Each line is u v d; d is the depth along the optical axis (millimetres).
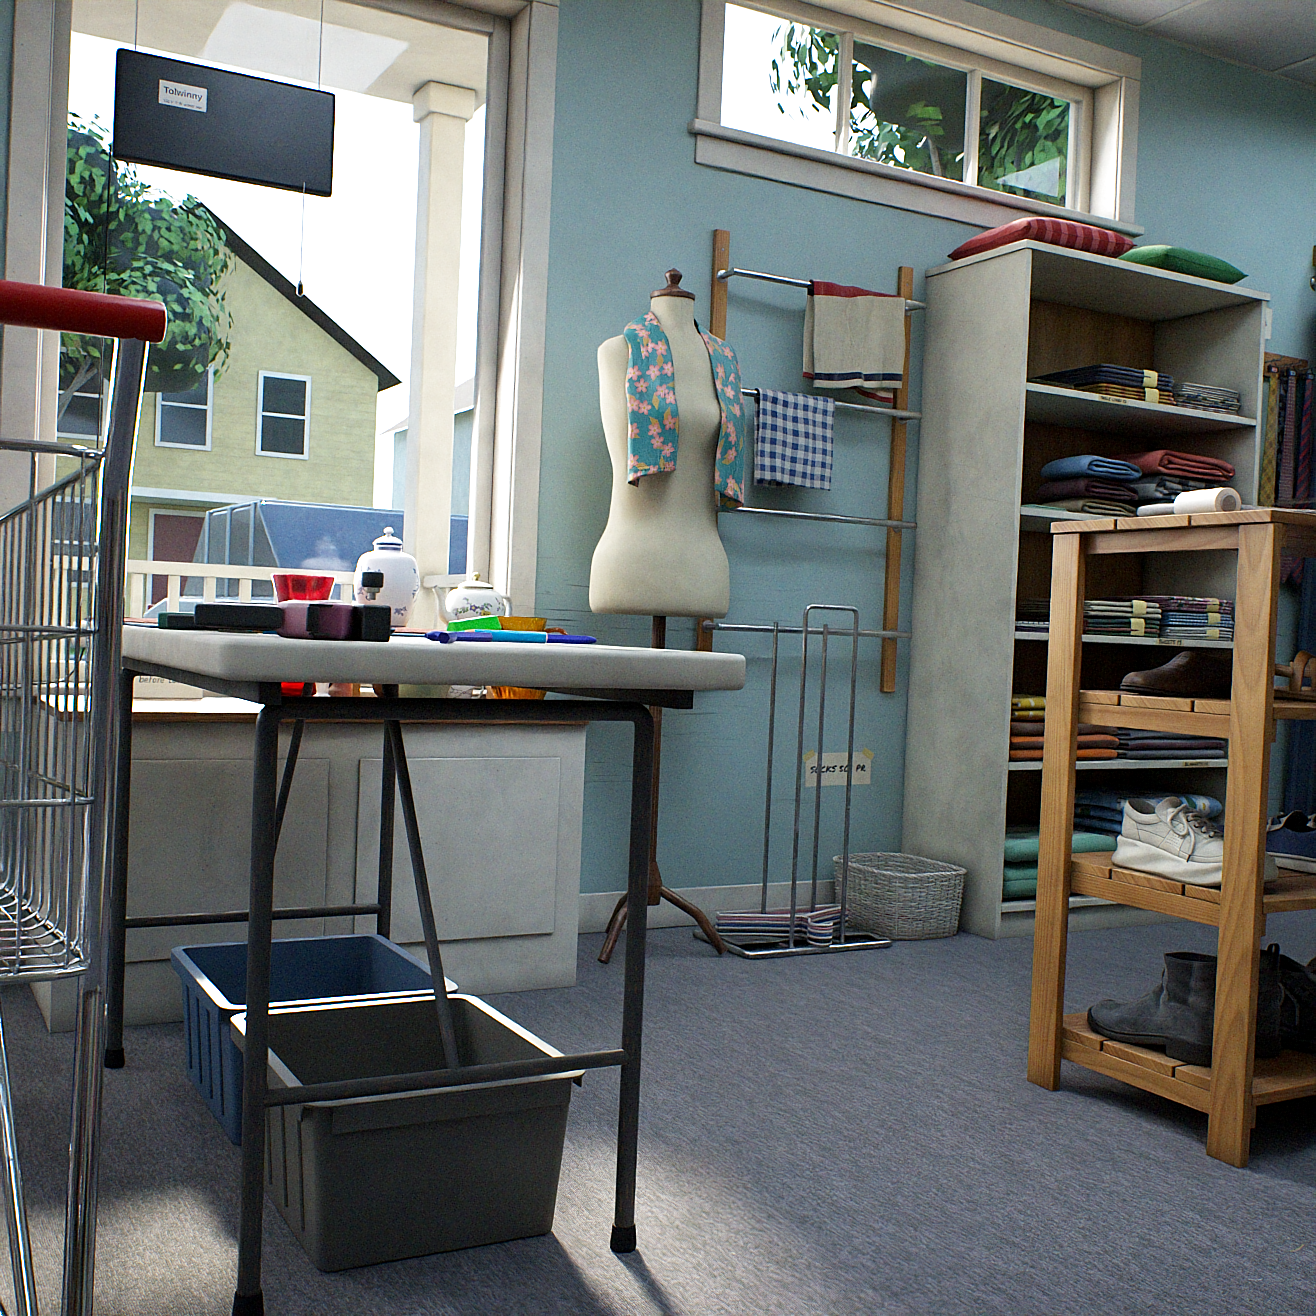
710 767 3762
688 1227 1845
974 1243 1830
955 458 3895
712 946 3510
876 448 3977
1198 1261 1800
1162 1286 1725
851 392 3929
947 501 3920
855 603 3964
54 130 3037
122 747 2373
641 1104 2318
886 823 4046
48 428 3057
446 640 1533
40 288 954
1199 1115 2371
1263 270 4700
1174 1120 2341
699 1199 1938
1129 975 3376
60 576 1203
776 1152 2127
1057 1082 2475
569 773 3034
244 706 2852
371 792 2823
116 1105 2206
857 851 4002
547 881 3013
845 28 3993
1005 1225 1891
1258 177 4672
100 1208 1823
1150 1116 2357
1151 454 4020
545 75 3446
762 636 3823
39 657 1257
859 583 3968
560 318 3506
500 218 3528
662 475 3283
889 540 3994
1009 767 3714
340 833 2802
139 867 2619
